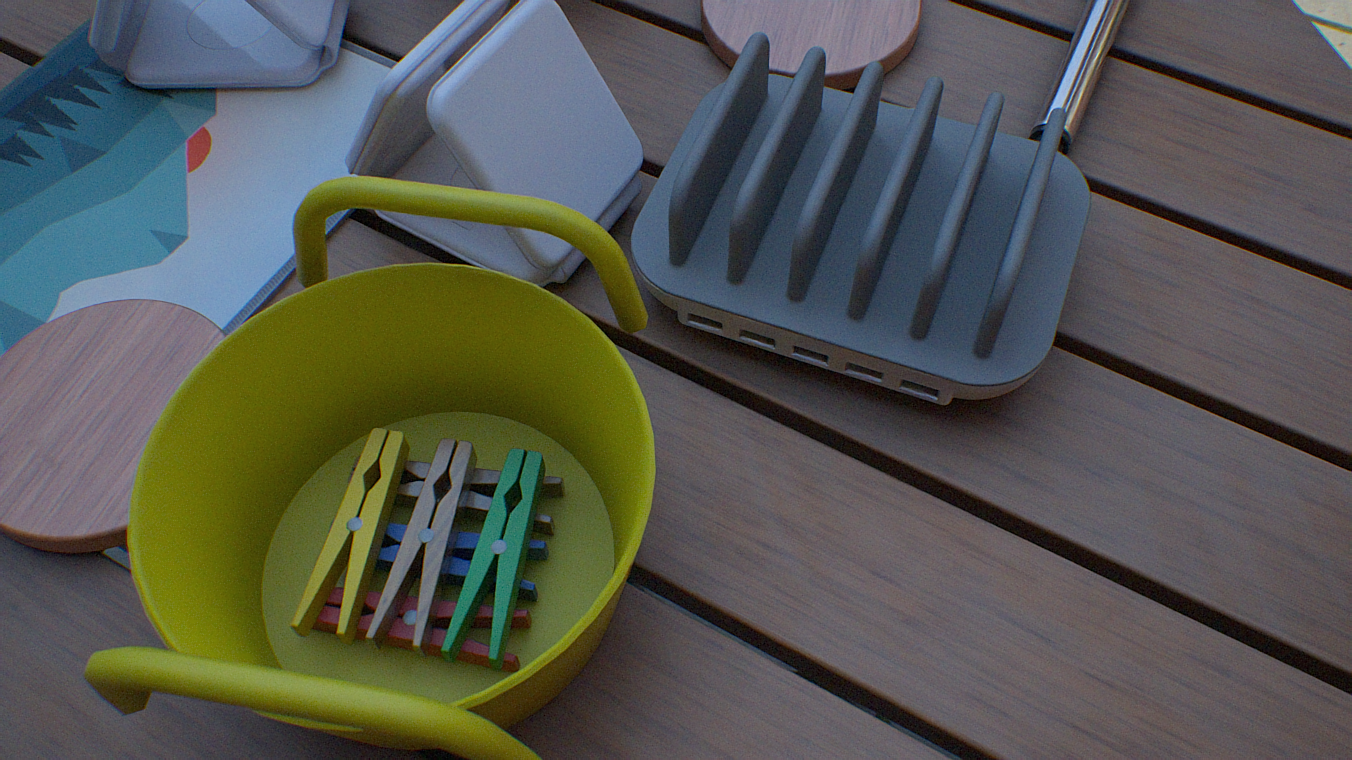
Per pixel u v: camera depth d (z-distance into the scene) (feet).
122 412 1.356
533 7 1.363
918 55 1.715
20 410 1.360
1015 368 1.302
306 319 1.230
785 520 1.316
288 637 1.241
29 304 1.490
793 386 1.412
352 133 1.640
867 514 1.318
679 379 1.420
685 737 1.188
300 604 1.187
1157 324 1.449
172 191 1.589
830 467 1.351
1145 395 1.395
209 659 0.896
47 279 1.511
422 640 1.167
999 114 1.360
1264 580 1.266
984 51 1.716
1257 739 1.175
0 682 1.234
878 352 1.317
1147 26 1.738
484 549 1.215
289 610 1.257
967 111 1.652
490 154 1.337
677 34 1.752
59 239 1.547
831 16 1.710
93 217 1.566
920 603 1.260
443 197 1.131
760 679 1.219
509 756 0.933
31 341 1.413
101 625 1.266
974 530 1.305
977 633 1.241
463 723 0.887
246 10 1.732
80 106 1.680
